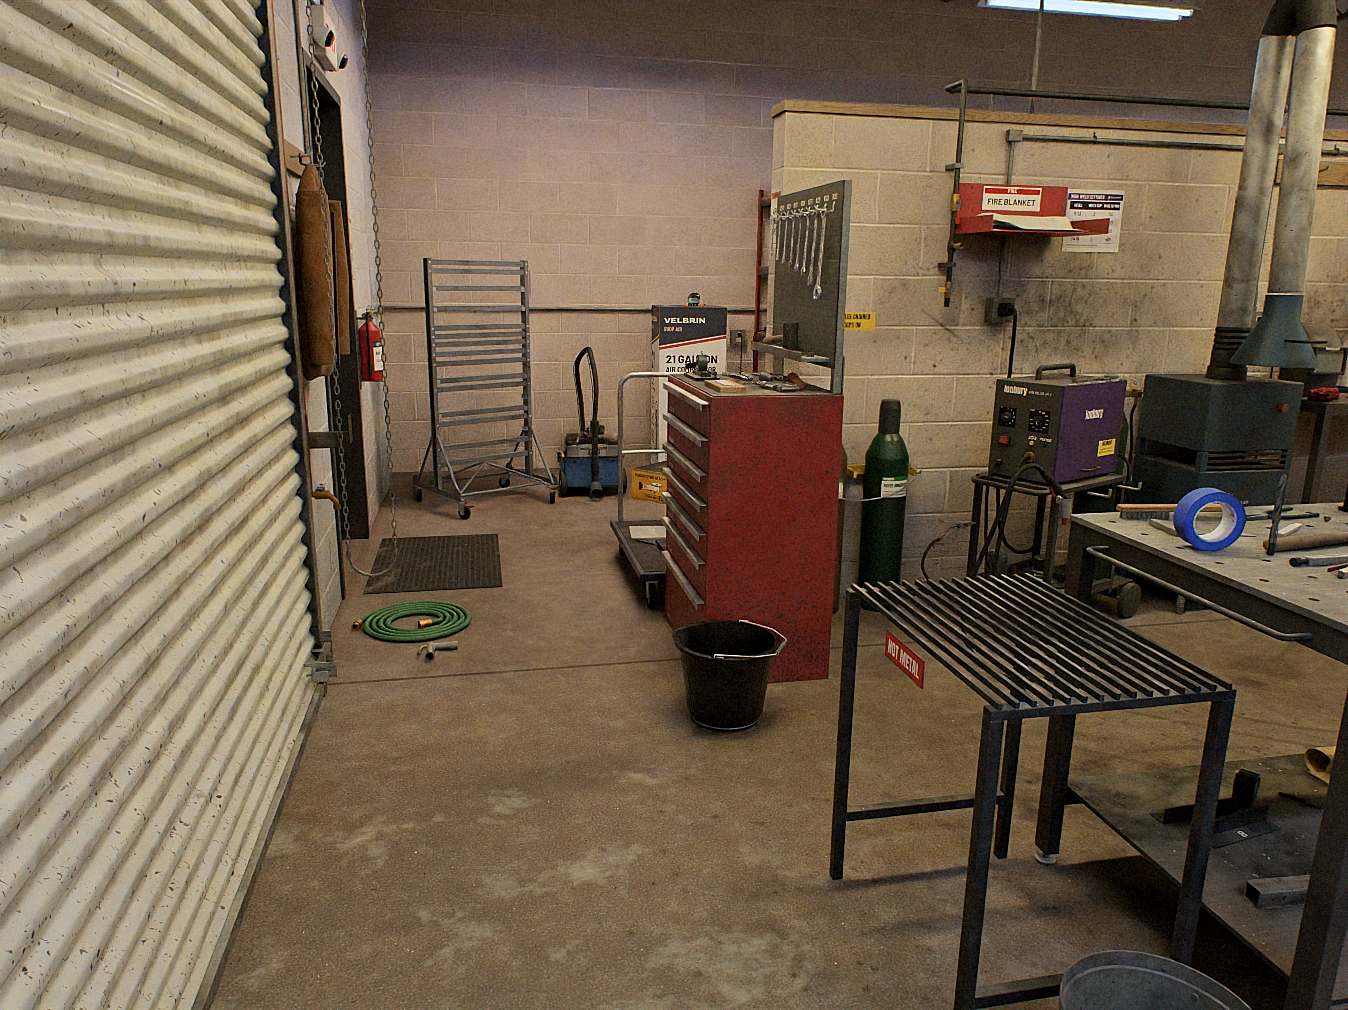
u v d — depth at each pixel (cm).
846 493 398.7
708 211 658.4
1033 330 399.0
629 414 681.1
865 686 319.8
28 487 117.2
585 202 639.7
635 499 585.5
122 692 143.3
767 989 182.6
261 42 262.8
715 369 620.3
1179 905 165.4
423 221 620.9
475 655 341.3
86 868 132.5
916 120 367.2
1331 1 338.4
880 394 391.3
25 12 123.3
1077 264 396.1
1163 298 408.5
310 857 221.8
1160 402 399.5
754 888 212.8
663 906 206.3
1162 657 164.0
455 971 186.2
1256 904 176.6
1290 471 444.5
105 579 141.6
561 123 624.5
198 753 182.0
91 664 132.6
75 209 137.1
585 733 284.1
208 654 191.0
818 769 265.1
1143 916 205.3
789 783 257.5
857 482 398.6
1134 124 385.5
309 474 293.0
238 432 224.1
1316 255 419.5
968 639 170.9
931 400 396.8
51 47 129.4
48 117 125.3
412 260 625.2
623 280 657.4
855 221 371.6
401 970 186.2
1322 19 338.4
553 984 183.1
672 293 666.8
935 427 400.2
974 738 284.4
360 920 200.5
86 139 138.6
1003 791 221.3
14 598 112.7
